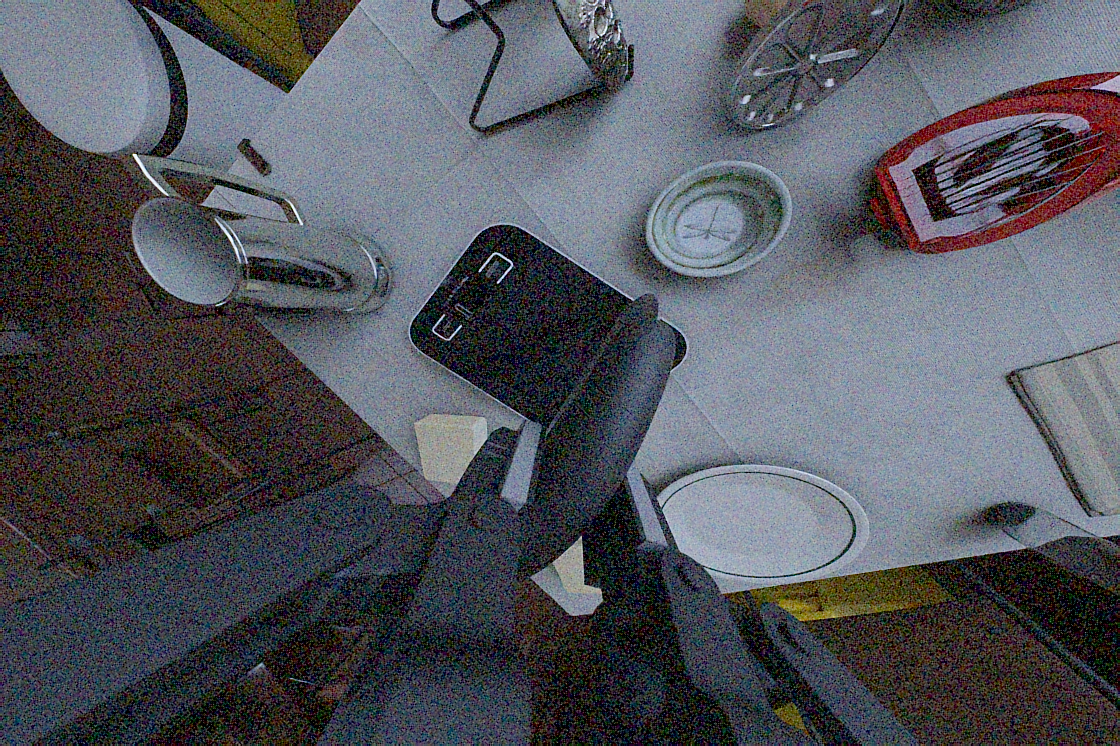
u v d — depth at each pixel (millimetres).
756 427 280
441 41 224
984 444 247
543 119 228
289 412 1455
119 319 1460
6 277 1510
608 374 72
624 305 247
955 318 222
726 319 252
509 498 54
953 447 253
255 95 553
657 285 253
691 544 329
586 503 64
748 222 218
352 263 259
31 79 459
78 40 424
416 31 225
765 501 297
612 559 61
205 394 1530
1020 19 169
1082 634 1065
